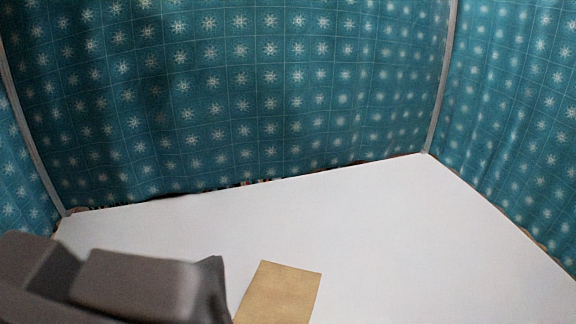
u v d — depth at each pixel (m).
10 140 0.432
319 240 0.639
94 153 0.630
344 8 0.634
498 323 0.368
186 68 0.606
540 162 0.527
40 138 0.534
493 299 0.424
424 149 1.038
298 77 0.709
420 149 1.057
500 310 0.394
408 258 0.573
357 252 0.601
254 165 0.833
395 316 0.441
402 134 0.983
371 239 0.636
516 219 0.625
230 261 0.577
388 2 0.660
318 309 0.471
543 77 0.470
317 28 0.659
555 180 0.487
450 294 0.464
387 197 0.785
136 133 0.649
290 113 0.761
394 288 0.502
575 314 0.315
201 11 0.544
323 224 0.689
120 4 0.456
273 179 0.966
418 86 0.869
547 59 0.441
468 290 0.463
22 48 0.391
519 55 0.526
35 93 0.466
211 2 0.541
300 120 0.782
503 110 0.641
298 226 0.682
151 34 0.525
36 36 0.393
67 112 0.536
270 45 0.641
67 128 0.553
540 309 0.361
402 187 0.830
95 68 0.504
